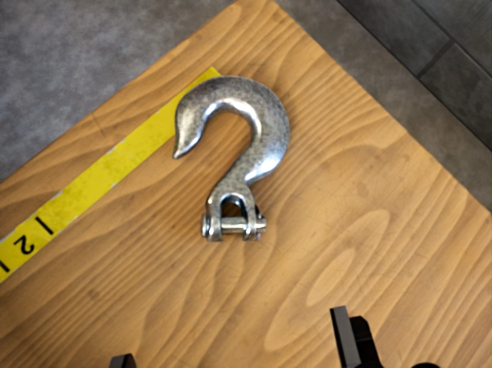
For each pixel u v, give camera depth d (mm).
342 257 441
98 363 374
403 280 448
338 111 479
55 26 1325
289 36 489
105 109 427
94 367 372
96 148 416
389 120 490
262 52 477
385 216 461
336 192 456
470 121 1518
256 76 469
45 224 391
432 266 459
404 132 490
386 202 465
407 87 1536
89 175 408
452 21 1334
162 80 446
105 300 386
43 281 380
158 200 417
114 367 230
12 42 1287
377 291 440
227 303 407
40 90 1271
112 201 408
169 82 447
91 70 1316
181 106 431
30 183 397
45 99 1267
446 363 437
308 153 460
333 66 492
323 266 435
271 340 407
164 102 441
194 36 465
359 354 221
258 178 430
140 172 419
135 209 410
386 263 449
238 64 468
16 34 1295
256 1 491
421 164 485
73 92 1289
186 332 394
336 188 457
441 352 439
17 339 365
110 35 1355
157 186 419
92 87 1304
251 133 441
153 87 442
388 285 444
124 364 231
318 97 478
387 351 428
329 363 413
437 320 446
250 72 469
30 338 368
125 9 1386
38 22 1317
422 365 204
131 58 1351
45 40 1309
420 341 437
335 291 431
